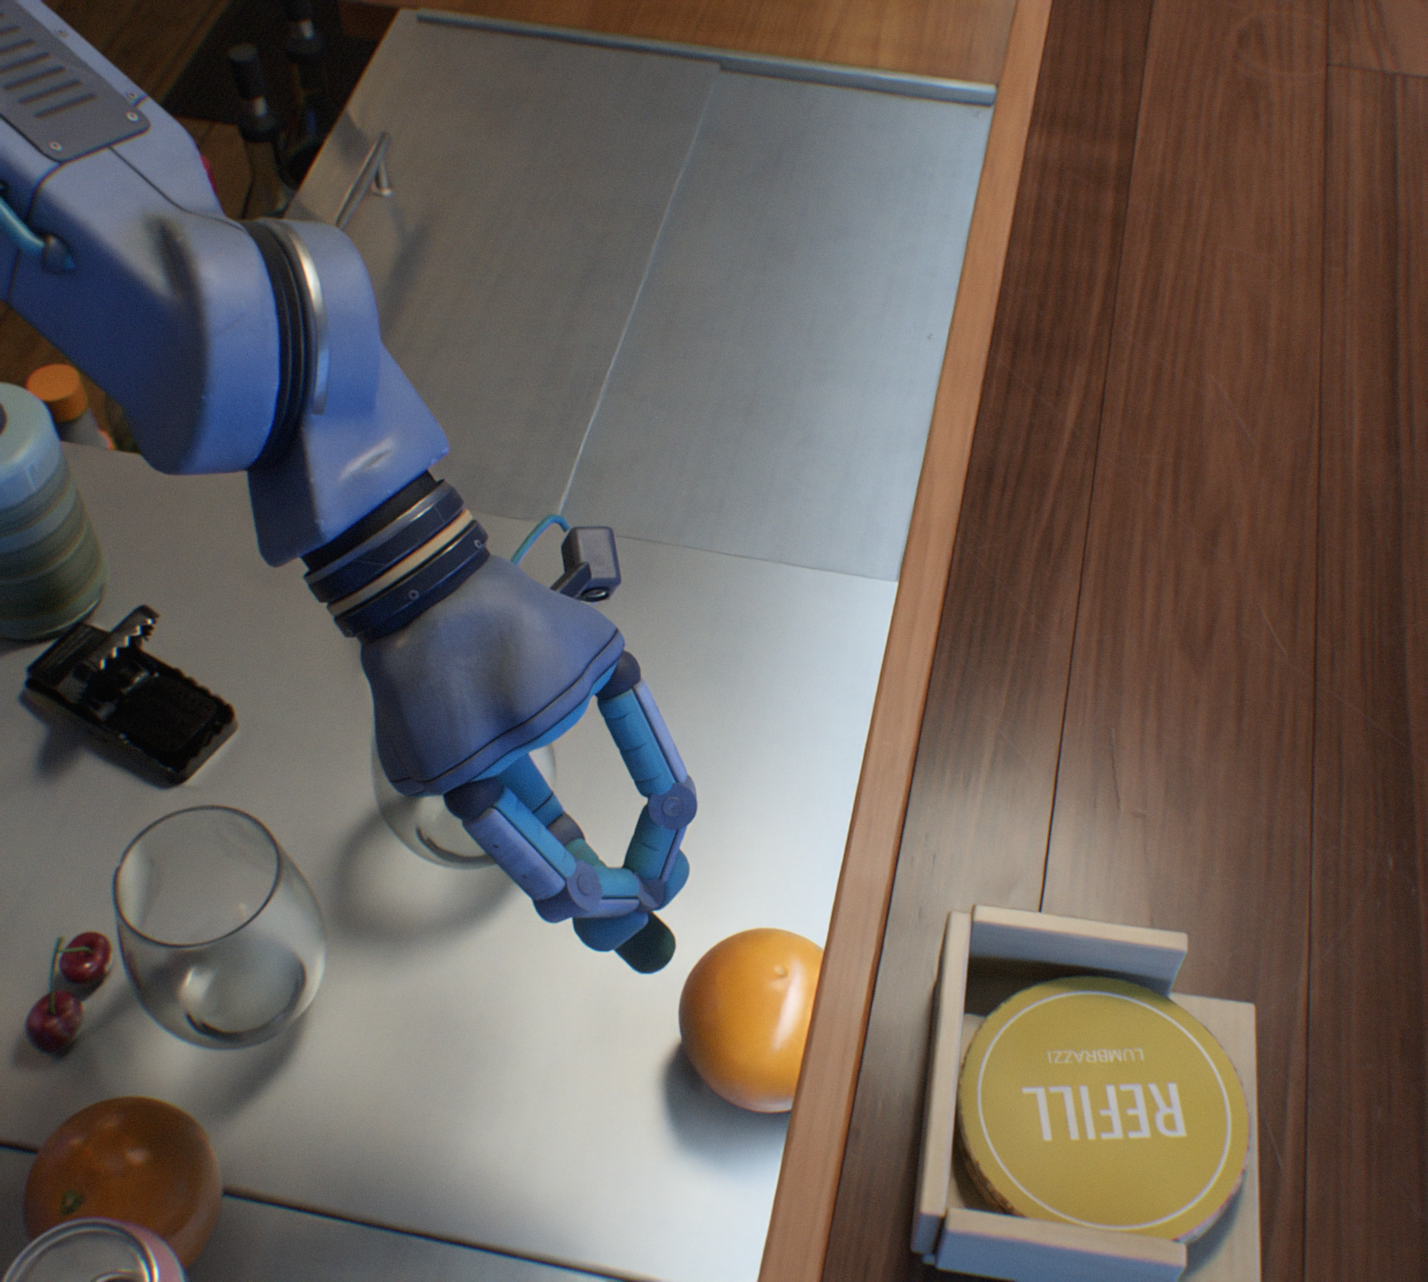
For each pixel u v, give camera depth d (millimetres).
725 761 931
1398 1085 629
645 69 1440
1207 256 894
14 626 960
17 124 584
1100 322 864
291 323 583
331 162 1381
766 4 1515
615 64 1443
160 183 600
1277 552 777
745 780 924
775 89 1437
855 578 1007
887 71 1432
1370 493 799
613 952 864
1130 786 703
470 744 604
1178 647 745
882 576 1132
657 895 658
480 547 621
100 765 925
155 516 1028
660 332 1265
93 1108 744
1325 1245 595
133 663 962
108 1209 714
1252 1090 619
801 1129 617
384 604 606
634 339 1260
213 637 976
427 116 1399
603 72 1436
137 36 2831
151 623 921
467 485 1166
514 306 1269
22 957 858
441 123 1394
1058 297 874
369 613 609
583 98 1416
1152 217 912
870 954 657
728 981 779
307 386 589
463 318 1261
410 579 605
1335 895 675
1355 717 725
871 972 653
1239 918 669
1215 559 774
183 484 1043
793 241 1325
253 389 576
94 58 621
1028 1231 554
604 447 1197
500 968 858
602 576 704
